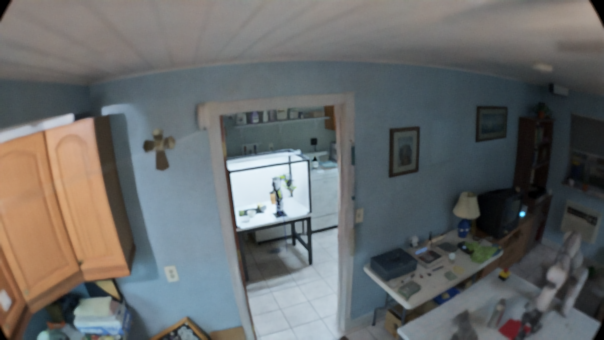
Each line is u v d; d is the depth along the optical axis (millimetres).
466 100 2375
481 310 1436
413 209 2398
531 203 2820
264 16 659
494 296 1523
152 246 1660
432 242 2468
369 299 2483
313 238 4274
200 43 919
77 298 1502
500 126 2669
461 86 2312
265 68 1673
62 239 1109
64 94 951
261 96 1707
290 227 4230
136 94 1428
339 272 2343
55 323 1244
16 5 200
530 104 2934
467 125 2448
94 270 1247
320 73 1806
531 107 2959
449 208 2604
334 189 4323
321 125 4888
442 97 2244
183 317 1848
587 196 2445
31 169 941
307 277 3354
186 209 1696
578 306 1842
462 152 2497
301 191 3626
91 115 1345
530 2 356
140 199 1572
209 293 1881
